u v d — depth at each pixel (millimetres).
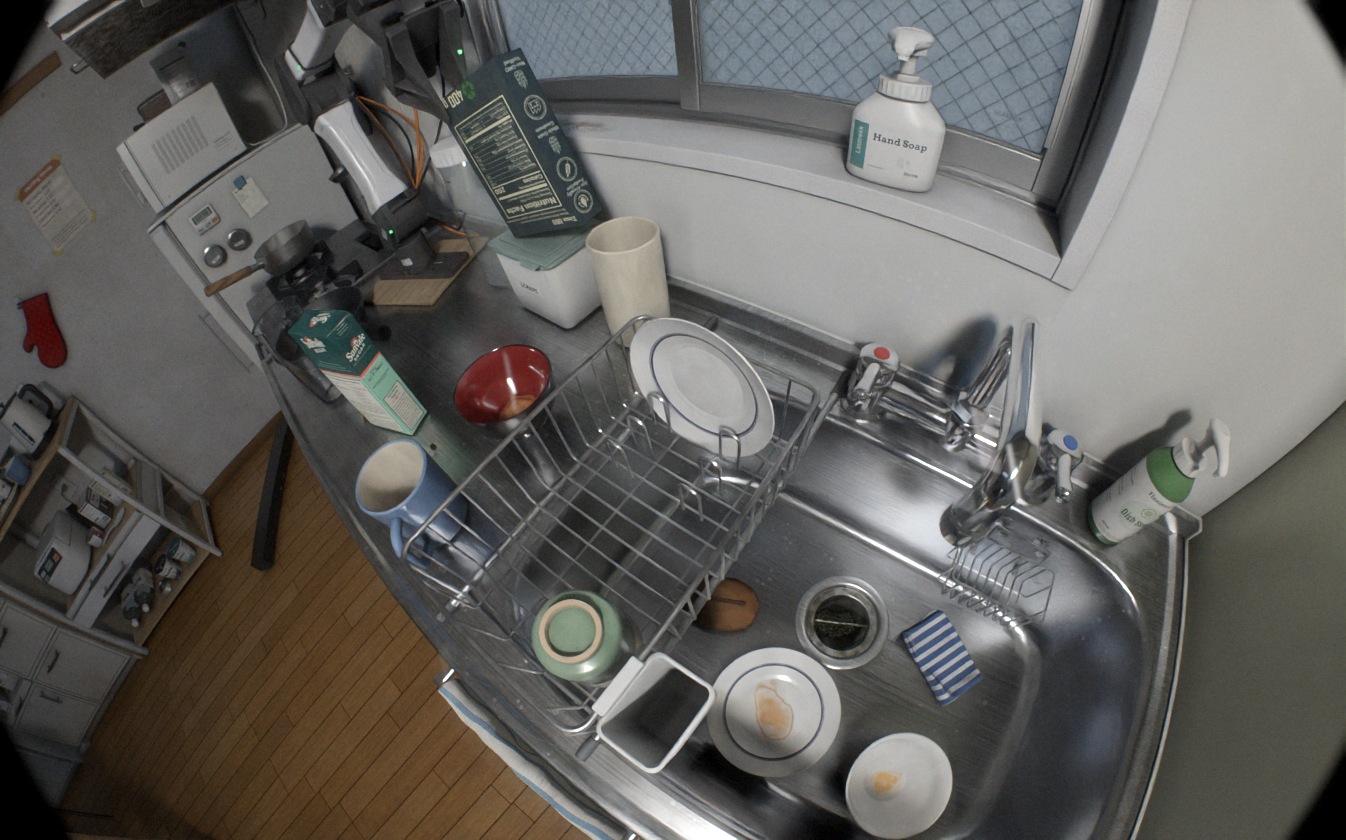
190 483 1332
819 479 537
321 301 665
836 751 389
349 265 827
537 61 565
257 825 641
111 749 607
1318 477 131
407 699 976
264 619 1105
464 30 515
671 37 436
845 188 347
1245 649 152
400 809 771
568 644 254
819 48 340
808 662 442
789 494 589
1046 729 321
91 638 694
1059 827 206
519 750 311
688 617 335
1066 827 199
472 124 378
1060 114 238
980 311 349
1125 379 282
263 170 859
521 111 338
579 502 436
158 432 1144
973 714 384
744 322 540
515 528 395
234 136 739
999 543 383
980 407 349
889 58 310
